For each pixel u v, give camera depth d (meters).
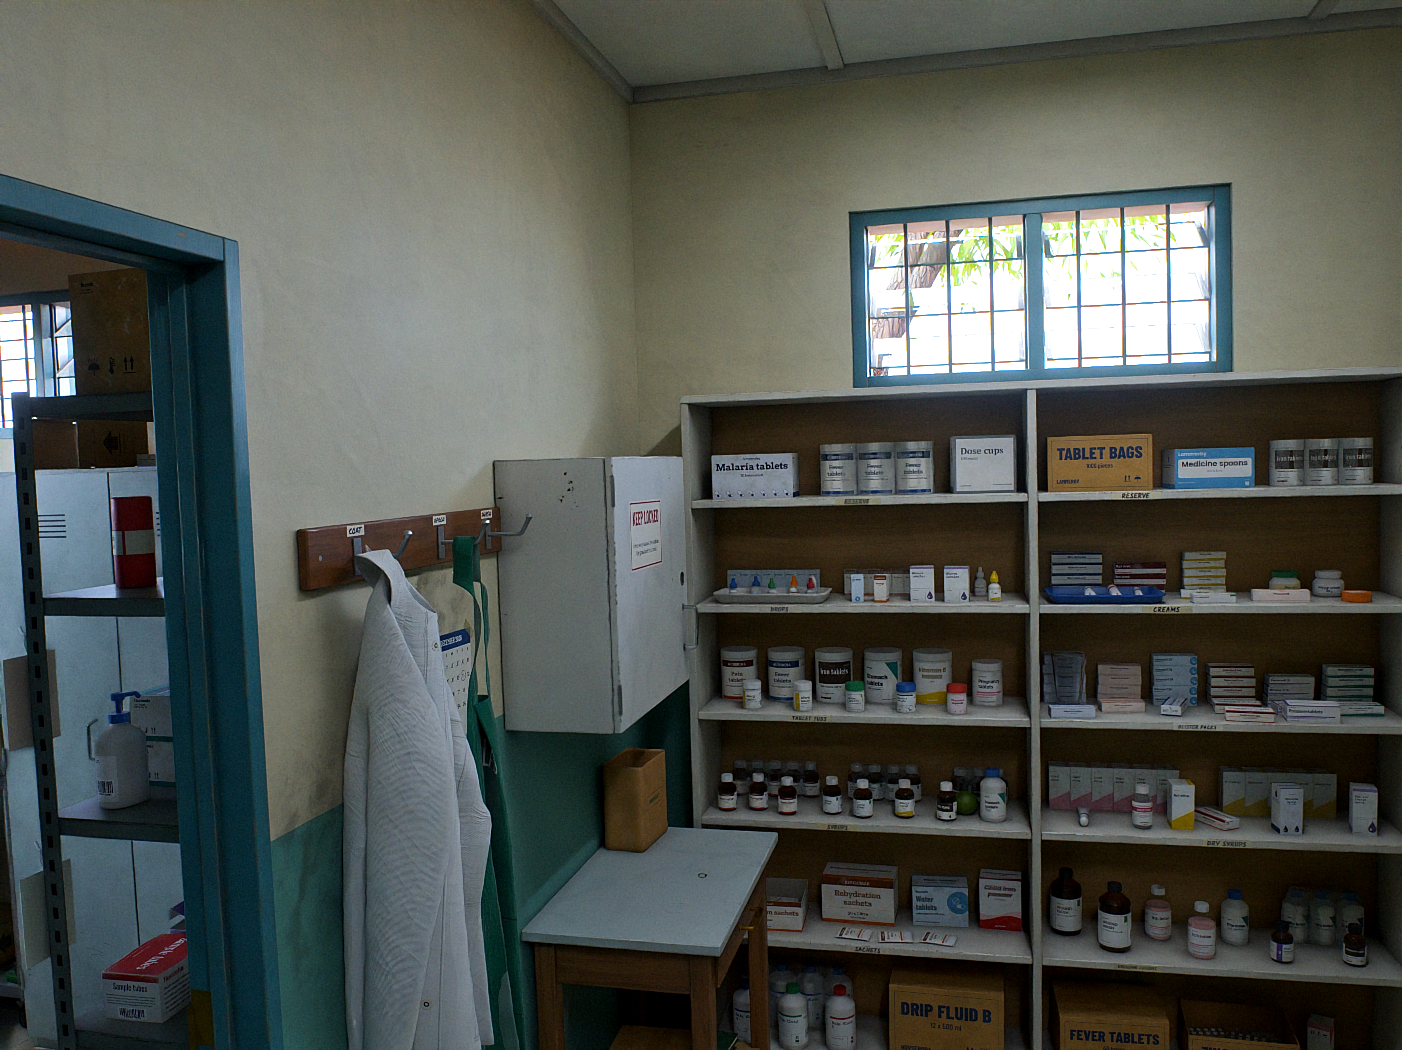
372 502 1.800
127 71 1.277
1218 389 2.875
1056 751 3.030
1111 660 2.981
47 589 3.240
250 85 1.501
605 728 2.234
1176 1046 2.963
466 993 1.667
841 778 3.175
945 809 2.889
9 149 1.115
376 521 1.778
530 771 2.421
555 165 2.626
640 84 3.152
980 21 2.755
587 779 2.776
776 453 3.160
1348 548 2.825
